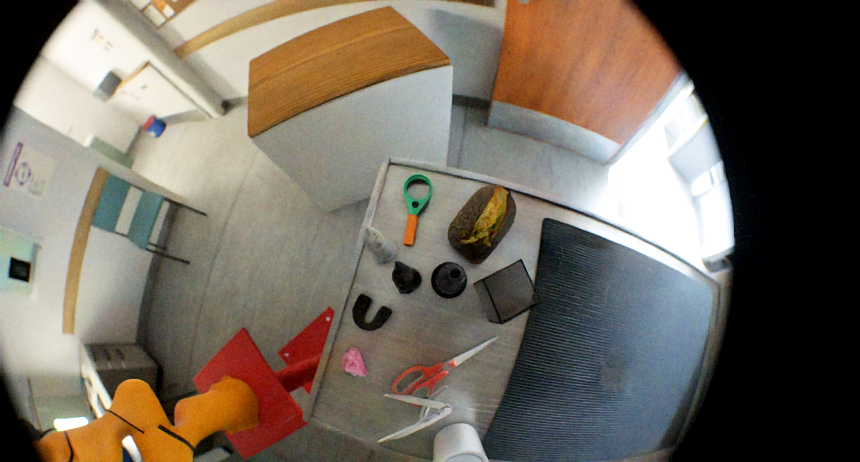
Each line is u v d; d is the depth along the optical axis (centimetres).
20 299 54.8
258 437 59.3
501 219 39.2
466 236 39.9
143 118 255.3
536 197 41.9
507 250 42.0
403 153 111.3
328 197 133.9
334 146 95.5
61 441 11.3
